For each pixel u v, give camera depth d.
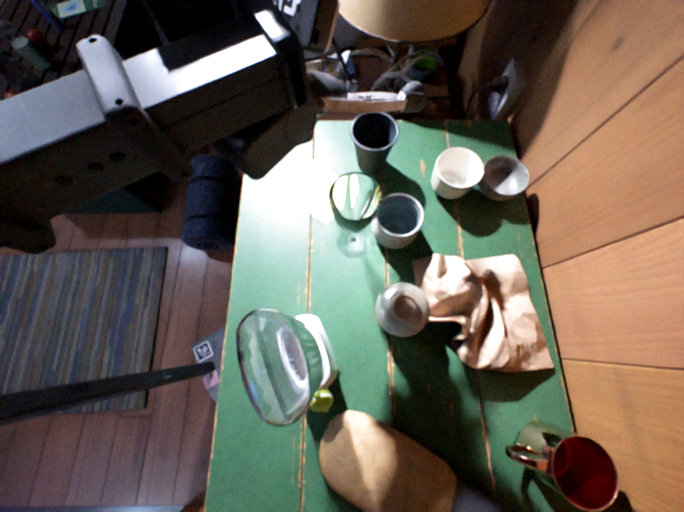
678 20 0.332
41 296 1.278
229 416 0.469
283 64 0.127
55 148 0.110
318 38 0.244
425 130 0.637
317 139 0.629
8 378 1.179
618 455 0.409
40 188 0.120
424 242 0.558
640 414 0.378
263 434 0.461
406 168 0.608
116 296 1.276
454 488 0.413
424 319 0.443
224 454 0.453
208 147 1.520
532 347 0.484
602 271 0.434
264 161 0.202
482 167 0.523
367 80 0.911
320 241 0.558
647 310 0.369
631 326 0.390
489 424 0.466
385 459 0.413
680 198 0.331
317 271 0.541
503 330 0.457
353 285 0.533
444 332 0.508
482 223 0.571
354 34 0.894
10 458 1.100
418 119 0.866
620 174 0.404
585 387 0.466
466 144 0.626
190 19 0.136
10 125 0.111
